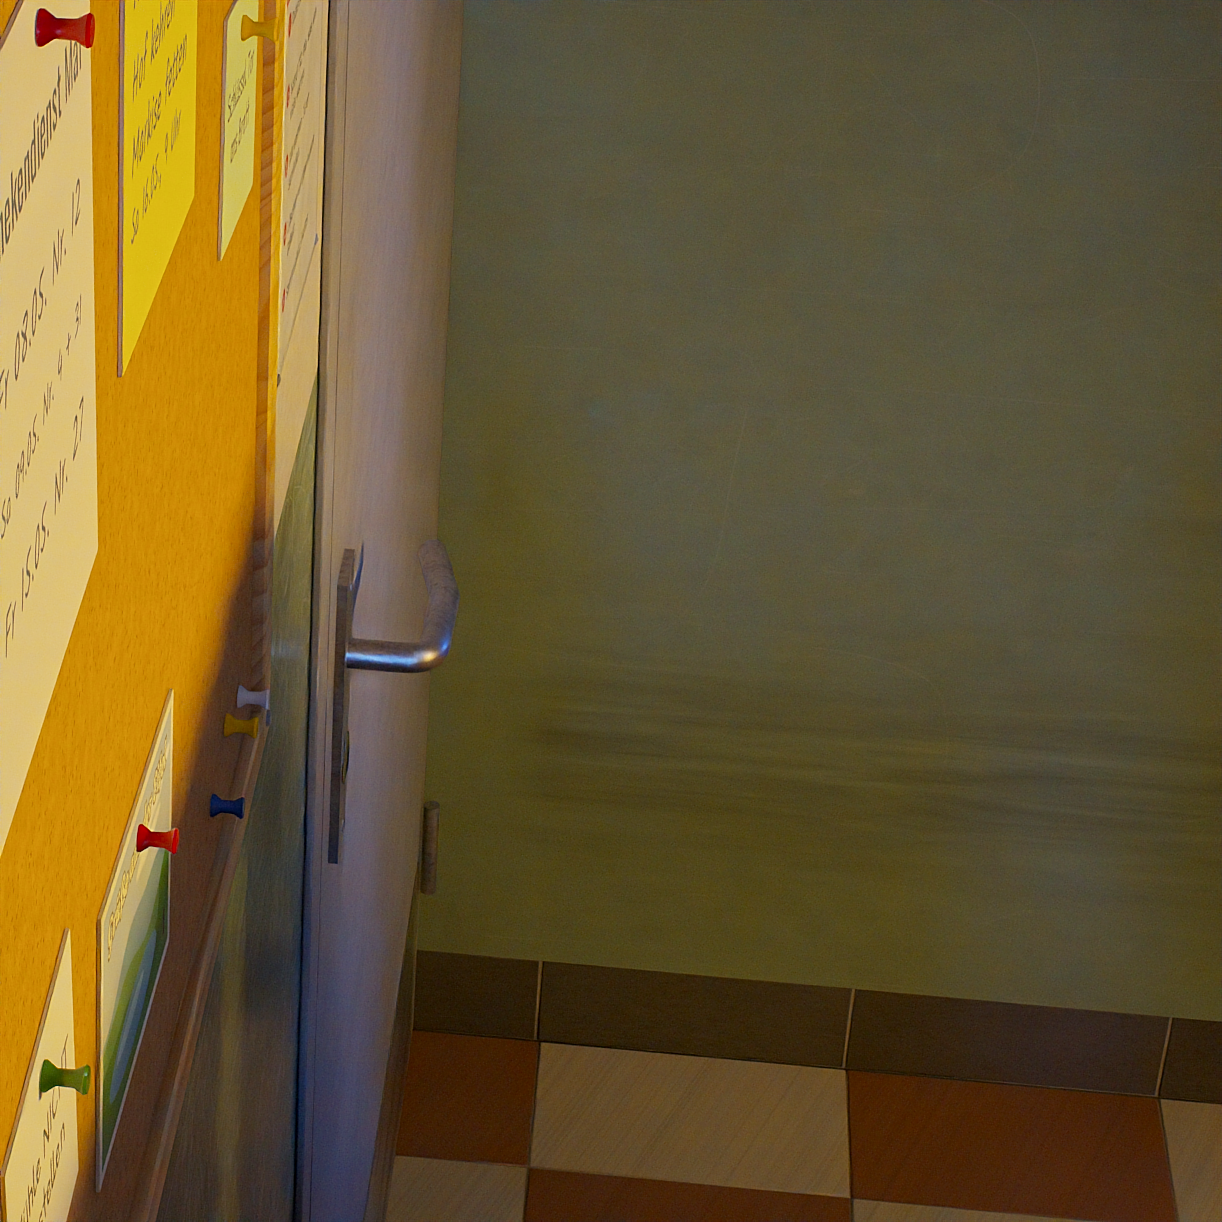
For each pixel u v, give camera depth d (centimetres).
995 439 298.9
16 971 91.5
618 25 283.8
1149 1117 329.9
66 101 87.6
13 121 80.4
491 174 291.8
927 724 314.2
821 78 284.1
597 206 292.1
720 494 304.7
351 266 190.7
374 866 255.3
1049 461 299.3
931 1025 331.1
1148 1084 331.8
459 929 331.8
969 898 323.2
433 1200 316.9
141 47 99.8
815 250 291.9
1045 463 299.5
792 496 304.0
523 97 287.9
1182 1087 331.4
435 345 282.1
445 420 304.1
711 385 299.4
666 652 313.5
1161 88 281.2
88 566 97.5
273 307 138.7
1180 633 306.4
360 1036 254.7
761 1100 330.5
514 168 291.3
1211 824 316.1
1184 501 299.8
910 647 310.3
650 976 332.0
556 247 294.5
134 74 98.9
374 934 262.1
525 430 303.7
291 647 178.9
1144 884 320.2
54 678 93.0
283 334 156.3
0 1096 90.5
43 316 86.7
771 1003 332.0
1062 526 302.4
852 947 327.6
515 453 305.0
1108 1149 325.6
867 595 308.1
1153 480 299.1
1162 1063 330.5
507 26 284.9
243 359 134.6
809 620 310.1
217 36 118.5
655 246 293.4
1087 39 279.8
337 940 222.1
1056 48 280.5
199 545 125.0
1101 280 290.3
